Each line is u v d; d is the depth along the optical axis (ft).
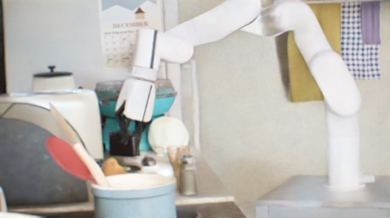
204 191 7.260
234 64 15.372
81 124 8.448
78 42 11.614
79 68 11.629
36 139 6.935
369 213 9.284
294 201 9.501
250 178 15.485
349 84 9.637
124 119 9.019
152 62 9.083
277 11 9.694
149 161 7.022
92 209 6.877
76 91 8.657
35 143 6.935
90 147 8.479
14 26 11.499
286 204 9.528
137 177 5.011
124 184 4.997
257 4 9.644
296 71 14.943
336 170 9.919
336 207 9.391
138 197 4.639
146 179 5.007
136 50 9.128
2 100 8.371
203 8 15.266
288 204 9.521
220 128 15.384
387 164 15.795
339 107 9.641
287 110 15.523
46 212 6.787
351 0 14.260
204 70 15.309
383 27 15.688
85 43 11.627
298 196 9.700
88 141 8.472
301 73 14.951
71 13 11.588
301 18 9.740
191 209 6.730
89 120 8.477
